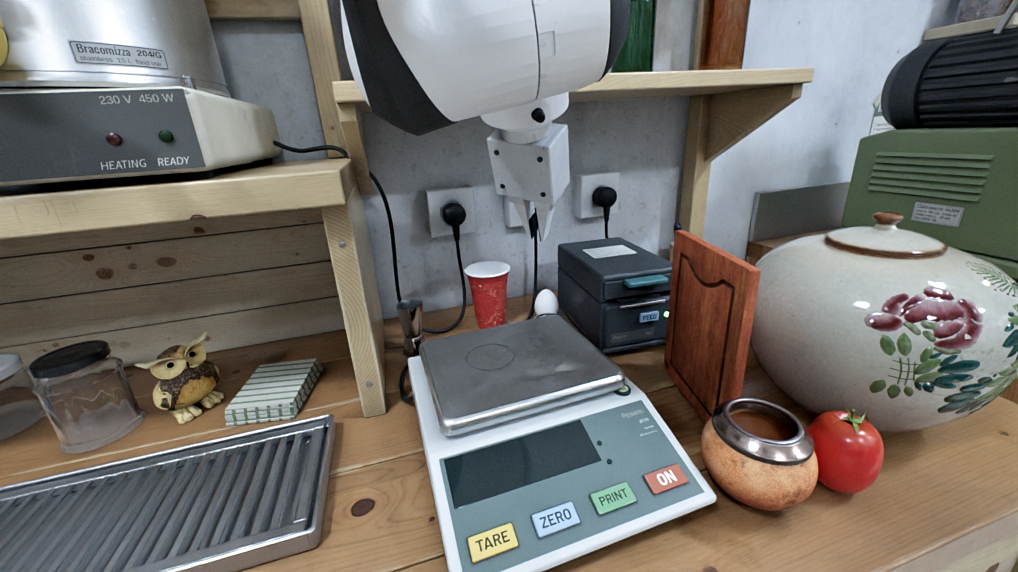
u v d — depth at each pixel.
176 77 0.397
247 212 0.382
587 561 0.325
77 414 0.549
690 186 0.842
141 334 0.651
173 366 0.507
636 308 0.579
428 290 0.791
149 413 0.542
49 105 0.320
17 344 0.608
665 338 0.610
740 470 0.334
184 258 0.636
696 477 0.352
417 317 0.622
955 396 0.346
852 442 0.342
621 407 0.403
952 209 0.716
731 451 0.341
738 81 0.580
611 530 0.316
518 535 0.309
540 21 0.224
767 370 0.463
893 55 0.941
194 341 0.540
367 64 0.222
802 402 0.440
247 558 0.331
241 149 0.440
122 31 0.356
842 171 1.005
